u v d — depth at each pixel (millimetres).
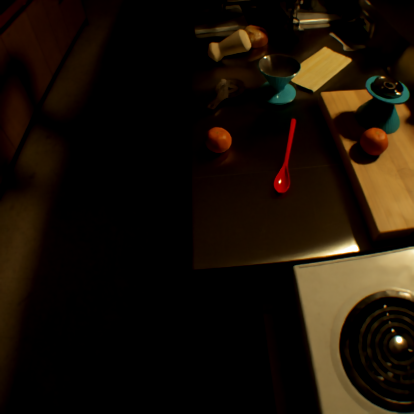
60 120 2327
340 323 497
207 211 673
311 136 809
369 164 682
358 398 413
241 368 1187
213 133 759
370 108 748
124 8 3749
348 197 677
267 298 642
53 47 2593
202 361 1213
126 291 1435
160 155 2031
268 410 931
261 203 680
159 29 3257
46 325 1310
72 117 2342
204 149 796
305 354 493
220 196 698
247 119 863
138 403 1095
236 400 1100
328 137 804
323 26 1226
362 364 440
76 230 1672
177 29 3229
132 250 1586
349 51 1089
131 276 1488
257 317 867
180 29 3225
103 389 1129
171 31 3206
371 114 745
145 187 1861
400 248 589
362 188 640
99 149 2093
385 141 665
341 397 418
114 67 2791
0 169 1781
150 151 2059
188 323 1328
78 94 2544
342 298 530
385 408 398
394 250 582
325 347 474
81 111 2385
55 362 1196
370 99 766
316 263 578
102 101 2454
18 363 1183
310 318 510
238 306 771
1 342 1242
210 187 715
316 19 1235
